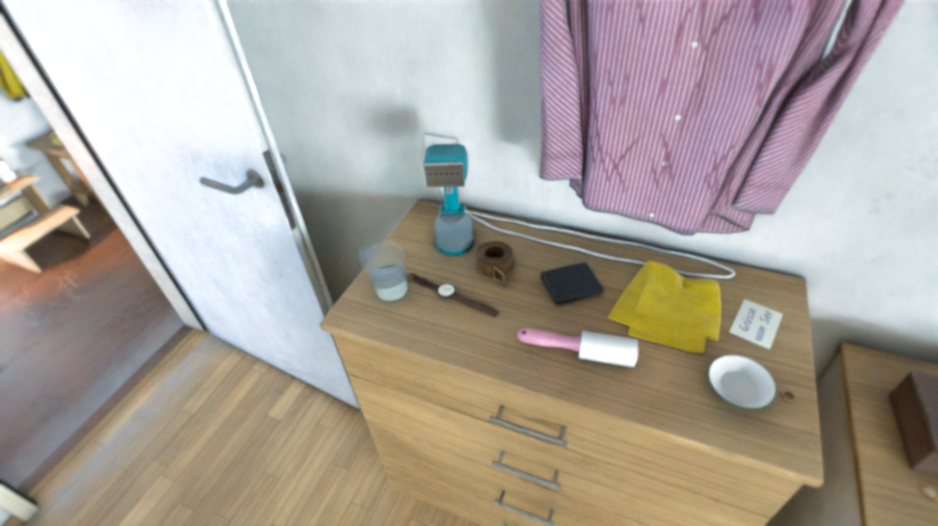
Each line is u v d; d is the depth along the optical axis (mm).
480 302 1064
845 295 1082
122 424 1950
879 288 1041
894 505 881
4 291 2554
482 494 1369
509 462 1172
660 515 1060
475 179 1269
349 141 1351
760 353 943
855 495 942
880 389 1049
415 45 1088
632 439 912
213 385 2063
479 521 1524
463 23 1015
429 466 1383
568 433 984
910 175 879
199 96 1141
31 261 2596
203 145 1267
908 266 986
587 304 1056
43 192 2927
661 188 957
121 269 2629
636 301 1041
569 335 999
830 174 931
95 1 1104
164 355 2192
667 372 924
